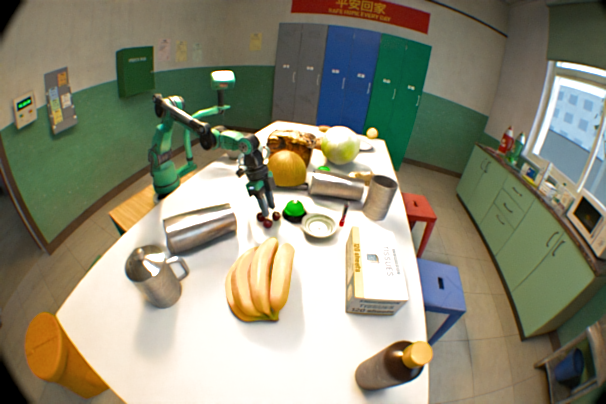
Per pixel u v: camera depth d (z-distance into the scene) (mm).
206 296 347
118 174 1581
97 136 1205
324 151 856
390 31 2107
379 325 339
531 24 916
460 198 2313
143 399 142
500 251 1316
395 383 166
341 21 2175
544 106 1196
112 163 1471
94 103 1053
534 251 909
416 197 1379
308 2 2074
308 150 785
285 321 334
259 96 3045
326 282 418
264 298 301
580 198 586
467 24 1677
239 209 583
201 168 2239
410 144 2947
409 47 1846
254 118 3277
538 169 1307
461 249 1570
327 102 2470
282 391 225
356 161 978
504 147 1744
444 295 716
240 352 271
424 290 741
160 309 295
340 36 1965
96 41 765
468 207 2014
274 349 286
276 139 784
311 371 260
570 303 435
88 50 734
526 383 440
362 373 227
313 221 566
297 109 2603
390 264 388
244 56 2700
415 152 2994
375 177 612
